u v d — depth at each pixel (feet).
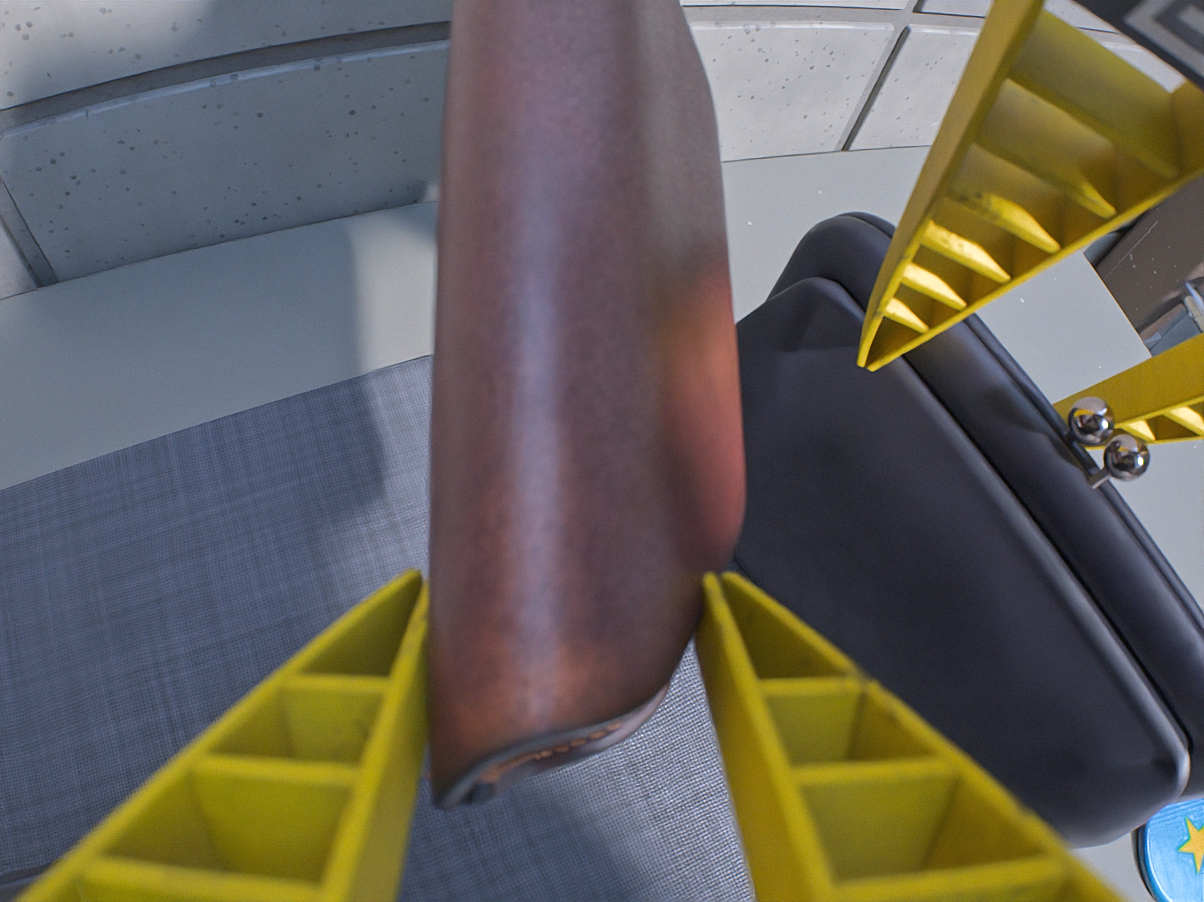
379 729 0.229
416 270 1.016
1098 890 0.165
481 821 0.721
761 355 0.710
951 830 0.218
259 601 0.782
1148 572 0.514
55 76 0.698
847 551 0.708
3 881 0.575
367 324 0.965
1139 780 0.525
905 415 0.622
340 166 0.989
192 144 0.862
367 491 0.858
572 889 0.705
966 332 0.584
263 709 0.239
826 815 0.218
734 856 0.741
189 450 0.844
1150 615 0.514
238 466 0.846
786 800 0.206
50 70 0.688
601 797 0.750
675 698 0.808
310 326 0.951
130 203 0.896
